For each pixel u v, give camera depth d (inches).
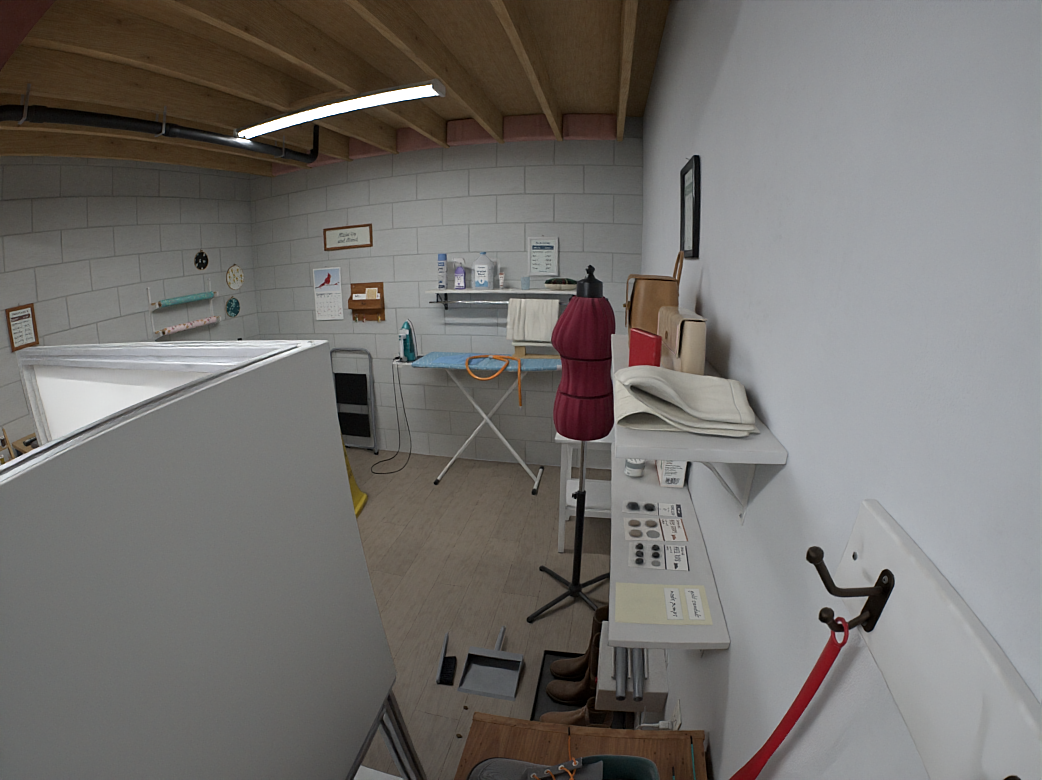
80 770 5.05
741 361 27.47
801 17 13.44
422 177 114.54
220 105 63.03
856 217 12.66
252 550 15.42
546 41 61.20
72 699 5.91
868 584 10.12
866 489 11.97
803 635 14.41
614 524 36.31
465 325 125.48
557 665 60.87
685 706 29.71
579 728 23.26
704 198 37.85
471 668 62.00
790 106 16.89
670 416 21.34
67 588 6.91
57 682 5.63
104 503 8.71
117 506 9.18
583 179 108.47
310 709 17.77
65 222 60.02
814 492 15.85
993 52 4.48
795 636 15.08
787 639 15.75
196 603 11.94
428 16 50.81
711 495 32.87
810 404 16.98
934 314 8.82
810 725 11.69
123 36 28.56
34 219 51.38
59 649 6.08
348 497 23.58
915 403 9.71
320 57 51.62
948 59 6.07
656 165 75.68
